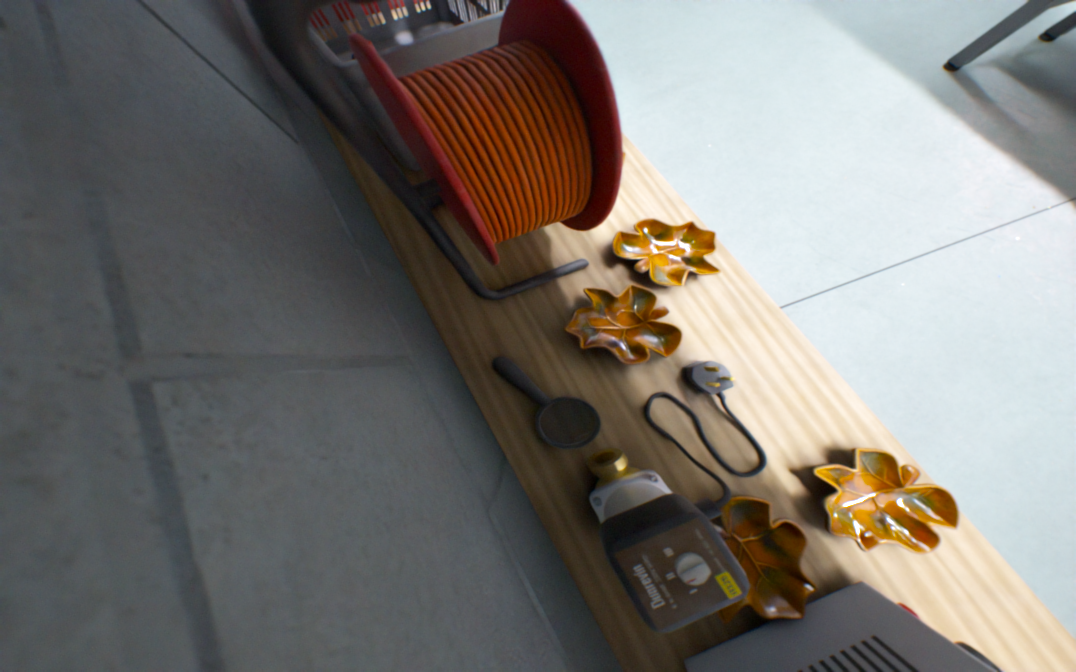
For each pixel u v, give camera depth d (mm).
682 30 759
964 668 219
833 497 307
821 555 317
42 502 67
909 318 550
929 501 318
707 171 641
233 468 106
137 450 89
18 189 95
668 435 344
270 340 154
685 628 301
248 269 169
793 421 354
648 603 198
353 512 141
